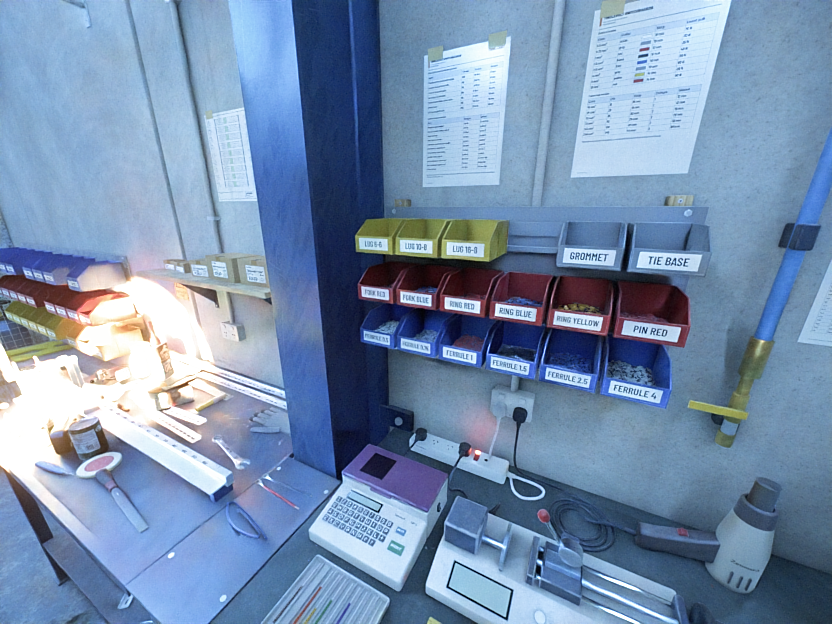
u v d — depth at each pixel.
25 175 2.079
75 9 1.365
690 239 0.605
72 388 1.286
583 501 0.871
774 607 0.641
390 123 0.881
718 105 0.591
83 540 0.761
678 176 0.643
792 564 0.720
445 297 0.724
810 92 0.538
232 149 1.177
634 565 0.716
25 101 1.797
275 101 0.674
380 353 1.110
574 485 0.935
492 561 0.653
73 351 2.469
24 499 1.350
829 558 0.707
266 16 0.627
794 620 0.621
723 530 0.670
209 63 1.114
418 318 0.907
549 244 0.751
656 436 0.797
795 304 0.618
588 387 0.637
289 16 0.605
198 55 1.126
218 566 0.708
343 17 0.814
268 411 1.223
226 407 1.282
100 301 1.818
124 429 1.073
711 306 0.677
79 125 1.611
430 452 1.016
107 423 1.103
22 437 1.104
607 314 0.619
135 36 1.255
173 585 0.671
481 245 0.654
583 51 0.655
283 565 0.711
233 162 1.194
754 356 0.627
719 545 0.673
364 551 0.703
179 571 0.697
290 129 0.676
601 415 0.844
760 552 0.625
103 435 1.033
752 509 0.624
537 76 0.702
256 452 1.044
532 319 0.650
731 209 0.622
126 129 1.441
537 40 0.684
